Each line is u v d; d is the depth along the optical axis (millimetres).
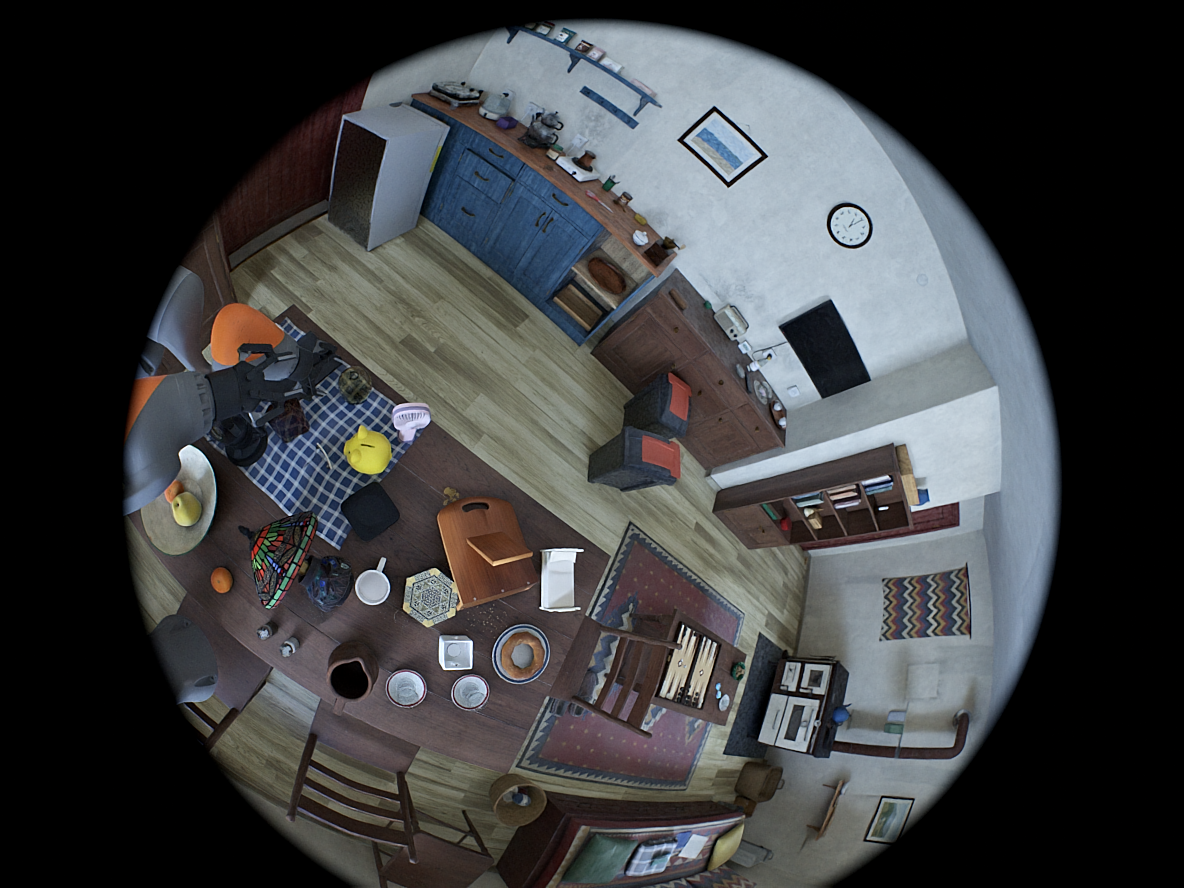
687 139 1244
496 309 2029
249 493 586
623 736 1848
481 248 1939
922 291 1243
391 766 806
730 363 2065
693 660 1728
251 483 593
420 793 1111
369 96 738
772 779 2418
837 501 2131
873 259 1308
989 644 1474
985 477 1384
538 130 1283
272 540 481
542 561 1016
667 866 1277
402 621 763
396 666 720
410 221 1642
